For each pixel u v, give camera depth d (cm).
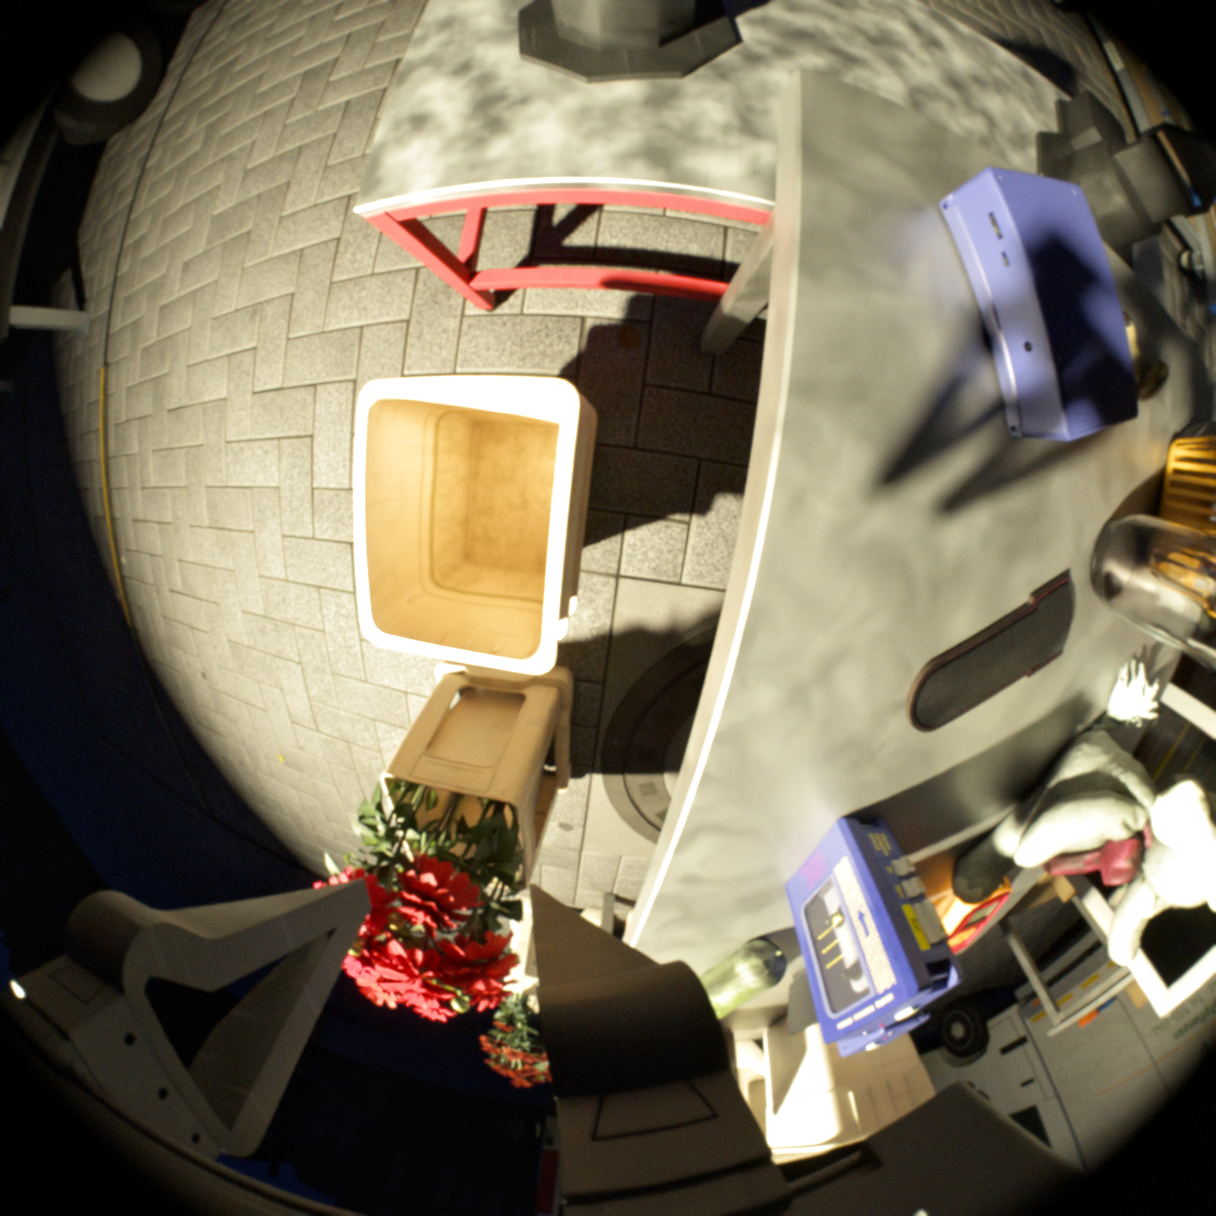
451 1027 209.6
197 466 69.3
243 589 79.4
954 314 12.9
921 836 24.0
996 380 13.6
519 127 20.4
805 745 21.0
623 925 112.4
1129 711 16.8
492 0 12.8
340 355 61.2
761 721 20.6
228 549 76.3
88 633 97.3
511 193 24.4
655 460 66.0
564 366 61.6
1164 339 9.0
